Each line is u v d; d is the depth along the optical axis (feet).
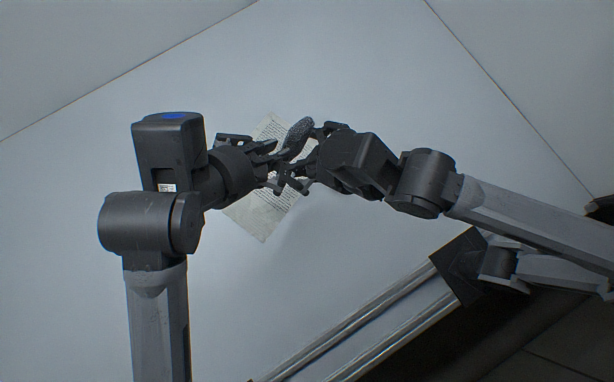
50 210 2.746
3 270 2.644
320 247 2.657
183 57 3.046
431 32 3.076
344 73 2.993
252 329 2.528
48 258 2.661
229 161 1.282
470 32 2.888
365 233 2.678
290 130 1.773
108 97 2.965
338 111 2.913
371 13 3.127
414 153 1.281
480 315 4.916
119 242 0.886
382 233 2.677
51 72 2.604
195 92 2.967
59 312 2.570
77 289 2.606
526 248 1.939
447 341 4.843
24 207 2.754
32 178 2.808
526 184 2.752
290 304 2.565
